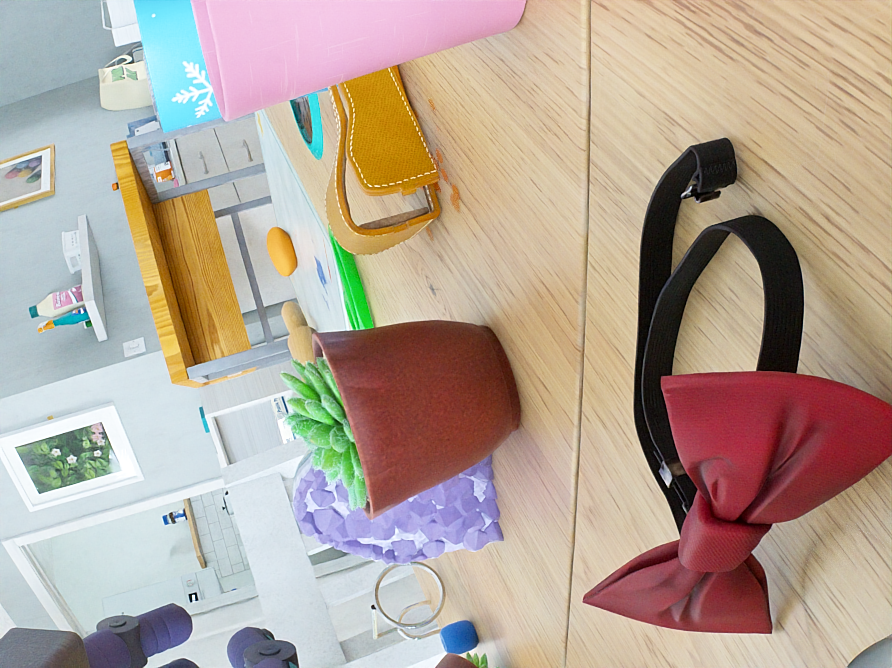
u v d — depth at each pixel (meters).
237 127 3.801
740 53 0.191
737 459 0.180
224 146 3.686
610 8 0.240
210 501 6.066
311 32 0.263
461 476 0.521
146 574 5.638
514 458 0.463
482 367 0.416
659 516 0.307
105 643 0.192
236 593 4.684
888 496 0.181
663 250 0.248
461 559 0.680
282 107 0.920
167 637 0.206
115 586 5.571
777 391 0.167
